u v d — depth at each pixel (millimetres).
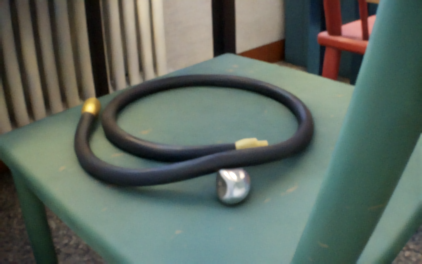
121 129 442
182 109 516
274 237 309
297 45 2054
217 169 354
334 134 447
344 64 1906
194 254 296
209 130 465
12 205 1121
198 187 370
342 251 174
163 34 1464
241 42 1919
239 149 364
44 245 506
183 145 403
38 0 1110
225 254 295
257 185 370
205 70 638
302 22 1988
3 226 1036
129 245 305
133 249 301
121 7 1369
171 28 1618
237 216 333
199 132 462
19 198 475
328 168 172
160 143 410
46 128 483
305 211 334
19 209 1105
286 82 585
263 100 532
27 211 479
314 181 371
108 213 339
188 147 398
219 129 466
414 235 958
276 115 493
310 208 337
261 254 293
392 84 132
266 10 1980
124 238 312
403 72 129
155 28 1441
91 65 1220
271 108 510
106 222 329
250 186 369
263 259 288
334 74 830
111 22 1306
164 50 1488
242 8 1862
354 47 773
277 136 448
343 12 1818
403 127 138
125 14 1337
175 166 352
